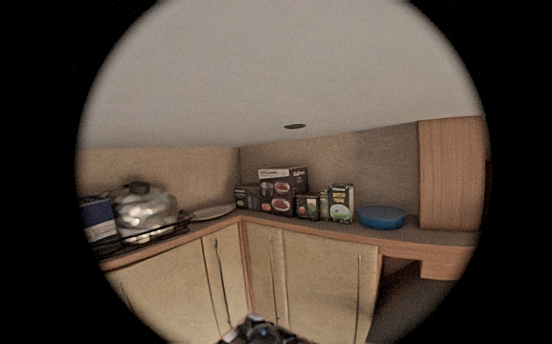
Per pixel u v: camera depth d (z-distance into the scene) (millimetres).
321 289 901
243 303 1185
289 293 1027
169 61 186
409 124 823
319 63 226
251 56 199
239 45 176
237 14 132
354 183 1076
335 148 1124
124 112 334
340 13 137
